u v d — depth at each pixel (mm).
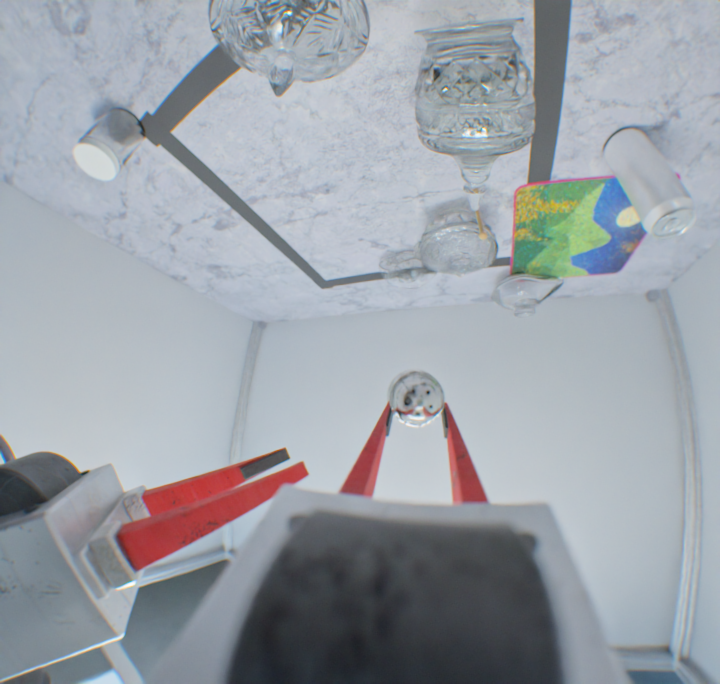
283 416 923
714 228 261
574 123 224
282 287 788
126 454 580
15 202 323
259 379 1032
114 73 187
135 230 520
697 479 317
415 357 790
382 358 835
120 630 52
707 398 331
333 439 813
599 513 431
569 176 301
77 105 210
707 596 196
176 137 301
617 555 369
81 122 237
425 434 701
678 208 156
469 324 748
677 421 400
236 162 360
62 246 444
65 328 462
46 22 103
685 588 242
